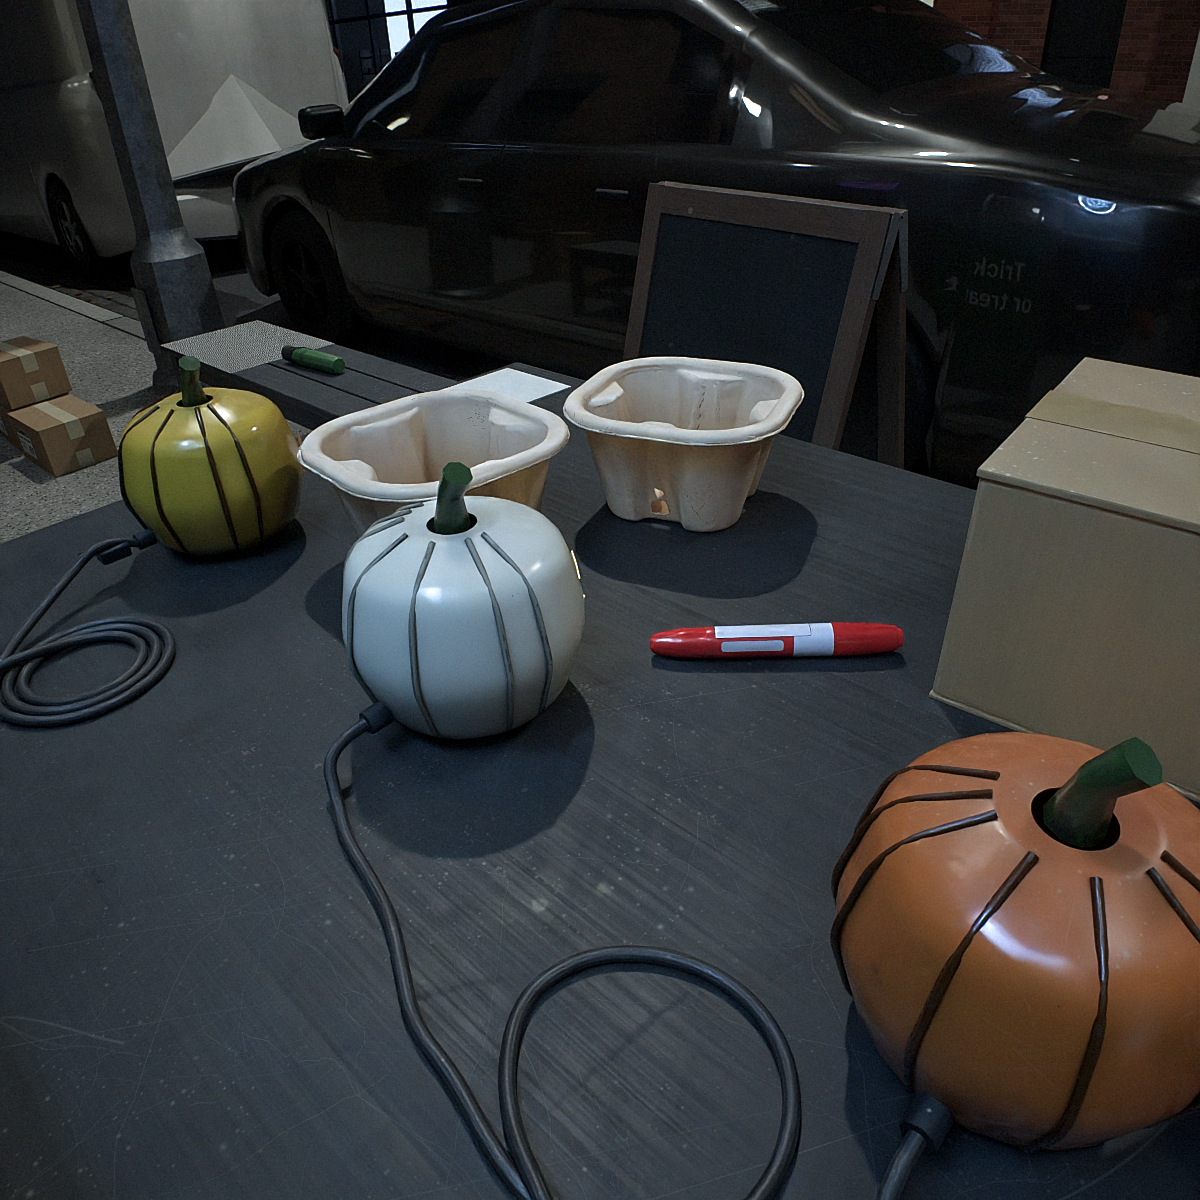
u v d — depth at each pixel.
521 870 0.354
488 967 0.316
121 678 0.466
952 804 0.245
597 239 2.672
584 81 2.561
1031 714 0.406
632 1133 0.264
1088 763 0.224
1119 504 0.337
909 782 0.262
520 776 0.401
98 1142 0.263
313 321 4.176
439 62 2.987
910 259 2.018
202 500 0.540
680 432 0.530
